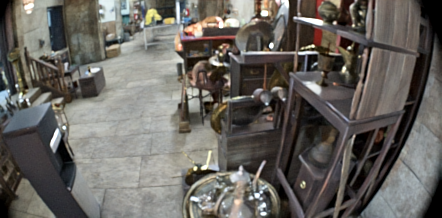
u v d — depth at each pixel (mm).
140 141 2583
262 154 1529
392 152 1131
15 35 2793
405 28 455
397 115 665
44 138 959
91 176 1993
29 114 988
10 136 821
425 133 829
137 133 2733
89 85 3622
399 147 1107
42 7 3659
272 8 3123
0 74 4187
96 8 5294
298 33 864
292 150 1286
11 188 1369
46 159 992
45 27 4033
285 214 1302
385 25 442
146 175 2078
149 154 2372
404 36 470
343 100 723
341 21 766
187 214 1142
